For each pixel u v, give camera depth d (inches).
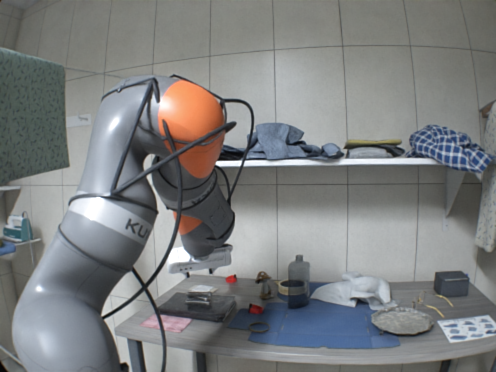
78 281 18.30
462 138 40.10
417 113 52.72
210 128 21.02
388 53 53.43
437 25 50.94
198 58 61.32
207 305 44.39
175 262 38.29
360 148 44.20
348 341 34.86
